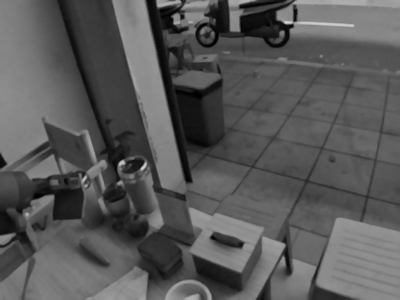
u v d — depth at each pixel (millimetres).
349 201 1687
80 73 1646
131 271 709
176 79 2305
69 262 755
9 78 1249
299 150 2188
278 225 1094
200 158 2299
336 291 718
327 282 748
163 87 1613
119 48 1348
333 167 1966
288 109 2730
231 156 2260
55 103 1482
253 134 2467
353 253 805
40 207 874
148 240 723
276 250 701
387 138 2127
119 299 628
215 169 2159
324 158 2062
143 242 719
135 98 1477
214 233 654
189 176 2055
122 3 1260
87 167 1096
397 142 2064
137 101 1478
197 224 814
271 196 1842
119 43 1330
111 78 1503
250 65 3852
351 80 3081
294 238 1545
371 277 727
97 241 809
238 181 2011
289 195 1822
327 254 821
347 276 749
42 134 1454
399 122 2273
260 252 685
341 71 3308
